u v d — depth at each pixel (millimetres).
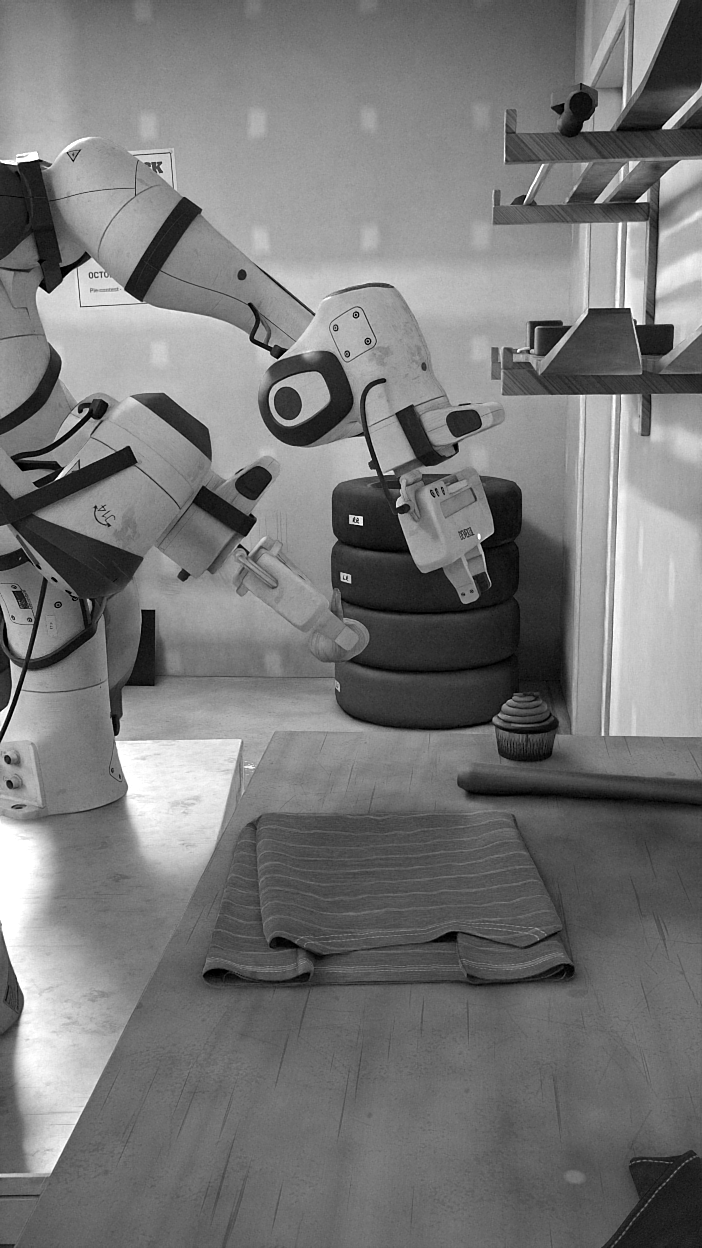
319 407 1183
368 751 1254
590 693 4041
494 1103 668
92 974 1046
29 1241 569
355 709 4318
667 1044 722
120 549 998
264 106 4465
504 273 4517
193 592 4898
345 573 4231
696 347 1325
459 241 4507
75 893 1203
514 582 4277
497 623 4210
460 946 819
